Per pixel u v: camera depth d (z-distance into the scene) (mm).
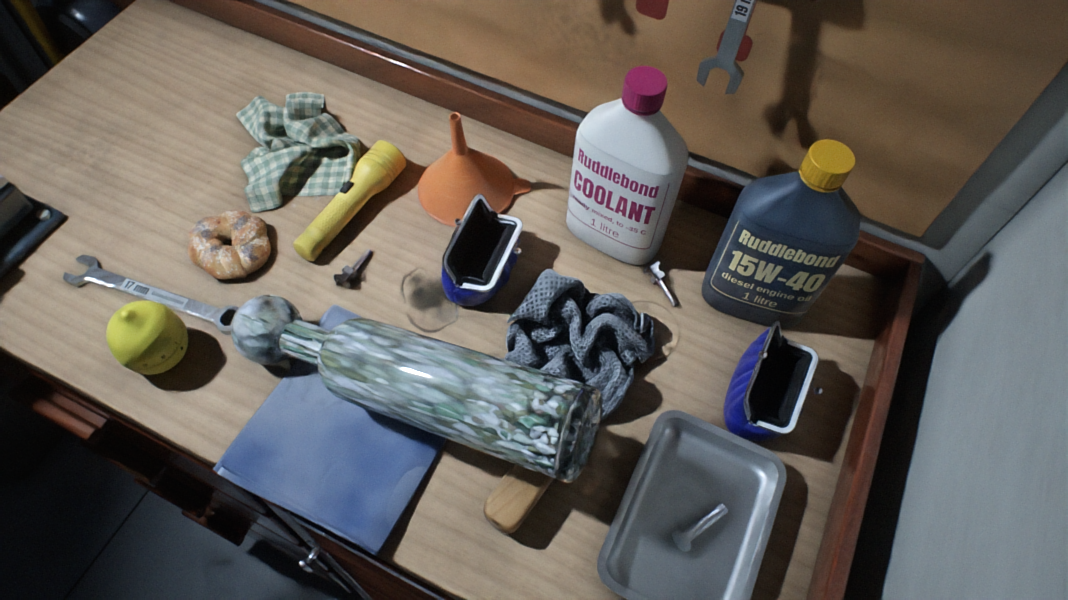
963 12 582
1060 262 590
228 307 792
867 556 726
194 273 826
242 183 895
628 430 744
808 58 676
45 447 1602
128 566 1504
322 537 810
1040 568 448
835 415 760
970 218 750
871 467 679
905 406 801
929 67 630
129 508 1565
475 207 799
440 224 872
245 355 730
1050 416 509
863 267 847
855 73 666
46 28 1102
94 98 962
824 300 833
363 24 918
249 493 846
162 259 834
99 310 798
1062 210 626
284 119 903
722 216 890
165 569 1504
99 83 976
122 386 752
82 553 1515
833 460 734
